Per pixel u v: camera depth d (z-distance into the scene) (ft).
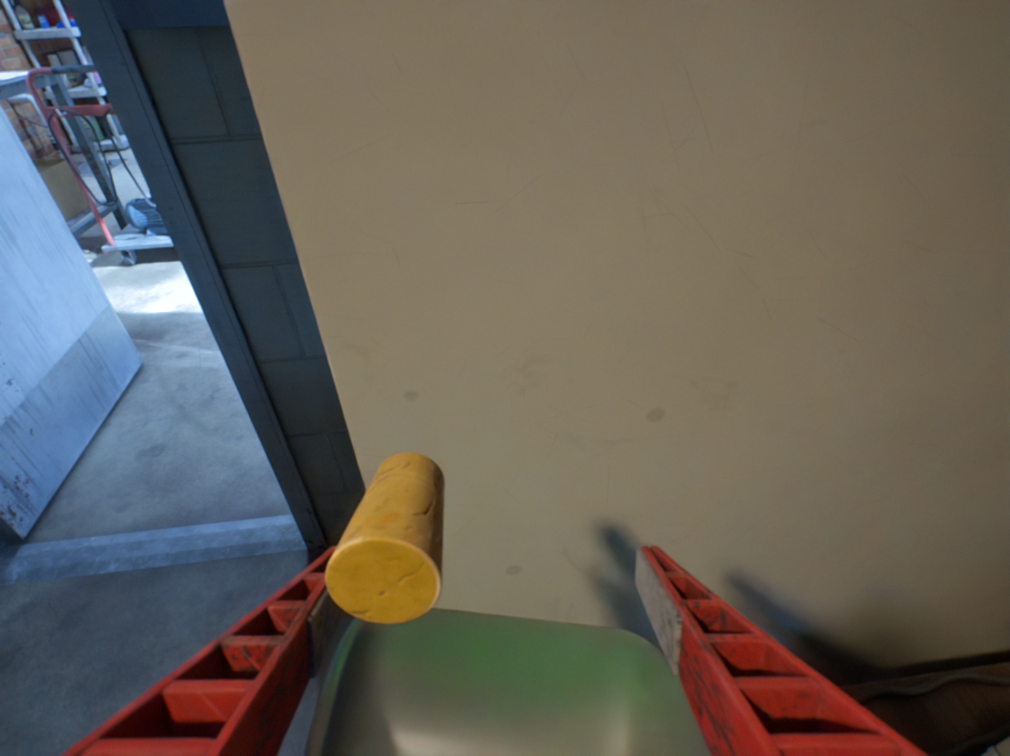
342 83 0.533
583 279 0.702
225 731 0.223
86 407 5.628
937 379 0.902
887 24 0.559
